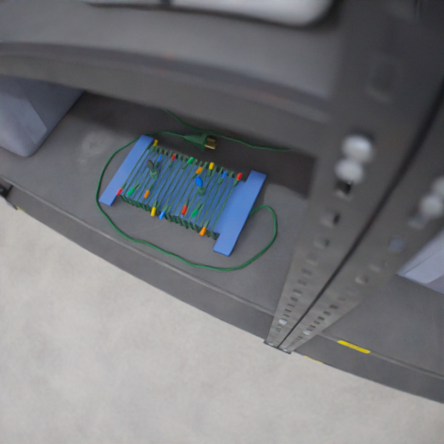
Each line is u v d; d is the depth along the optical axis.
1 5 0.244
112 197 0.646
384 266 0.223
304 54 0.143
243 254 0.590
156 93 0.184
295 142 0.167
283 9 0.135
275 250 0.587
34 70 0.218
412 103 0.105
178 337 1.020
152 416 0.913
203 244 0.606
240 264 0.583
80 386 0.968
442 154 0.116
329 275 0.287
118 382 0.969
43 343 1.042
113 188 0.655
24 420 0.913
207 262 0.591
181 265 0.593
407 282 0.531
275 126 0.164
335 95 0.123
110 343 1.028
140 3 0.173
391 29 0.085
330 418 0.854
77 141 0.752
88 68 0.189
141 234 0.627
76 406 0.937
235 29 0.157
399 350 0.482
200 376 0.960
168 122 0.741
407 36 0.084
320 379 0.914
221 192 0.625
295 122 0.154
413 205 0.153
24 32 0.195
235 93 0.157
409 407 0.822
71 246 1.198
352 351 0.875
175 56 0.151
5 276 1.171
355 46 0.099
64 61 0.192
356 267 0.247
